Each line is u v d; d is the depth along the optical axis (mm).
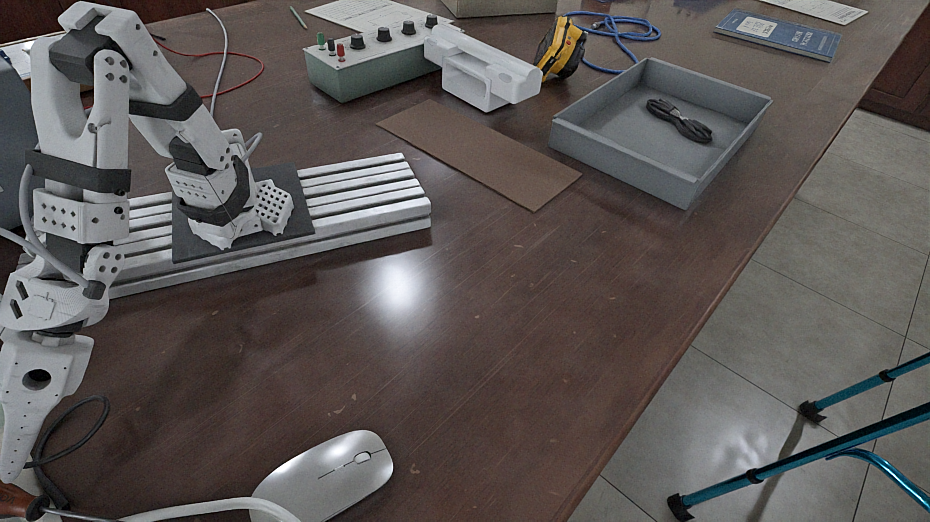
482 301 545
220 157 426
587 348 508
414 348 495
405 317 522
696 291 577
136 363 463
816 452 878
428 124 810
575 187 713
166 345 479
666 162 769
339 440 402
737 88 865
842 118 927
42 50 316
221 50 974
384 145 762
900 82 2787
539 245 618
